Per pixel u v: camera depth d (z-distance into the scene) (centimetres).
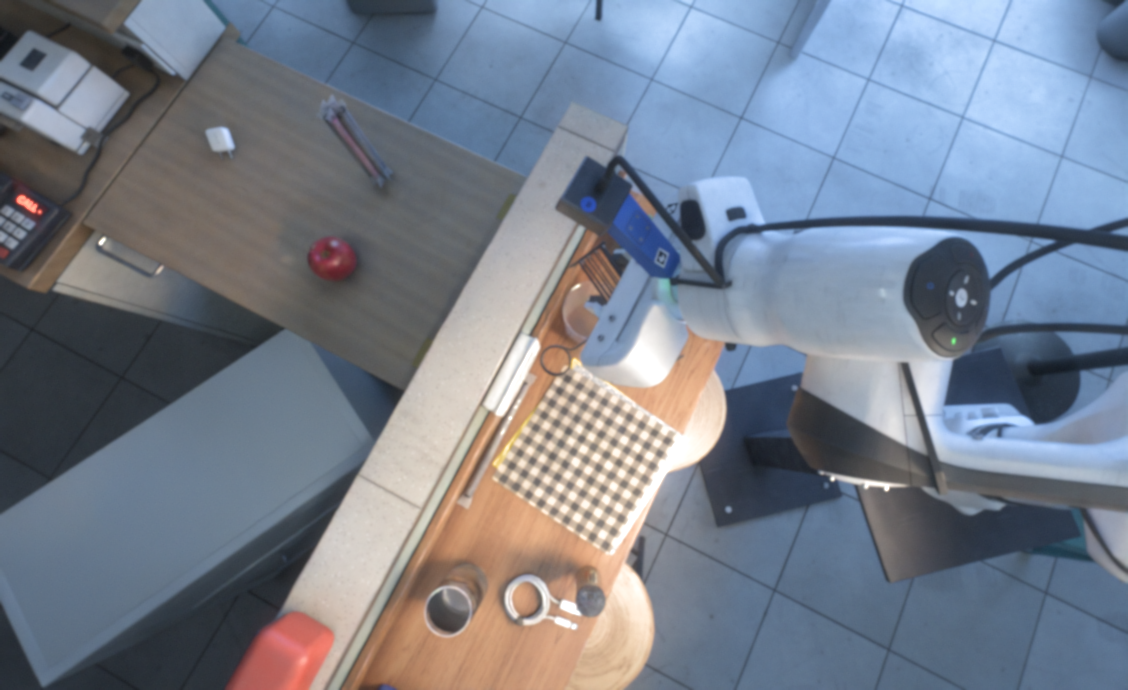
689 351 89.5
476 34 219.4
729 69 215.4
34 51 99.0
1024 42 217.4
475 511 84.1
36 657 101.3
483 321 75.4
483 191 106.7
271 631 60.0
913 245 28.5
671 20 220.5
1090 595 172.9
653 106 211.9
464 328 75.2
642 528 177.7
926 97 212.3
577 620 80.6
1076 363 166.4
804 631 170.8
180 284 134.8
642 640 107.1
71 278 109.3
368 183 107.2
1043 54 216.2
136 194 106.9
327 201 106.4
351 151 94.2
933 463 34.2
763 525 177.8
